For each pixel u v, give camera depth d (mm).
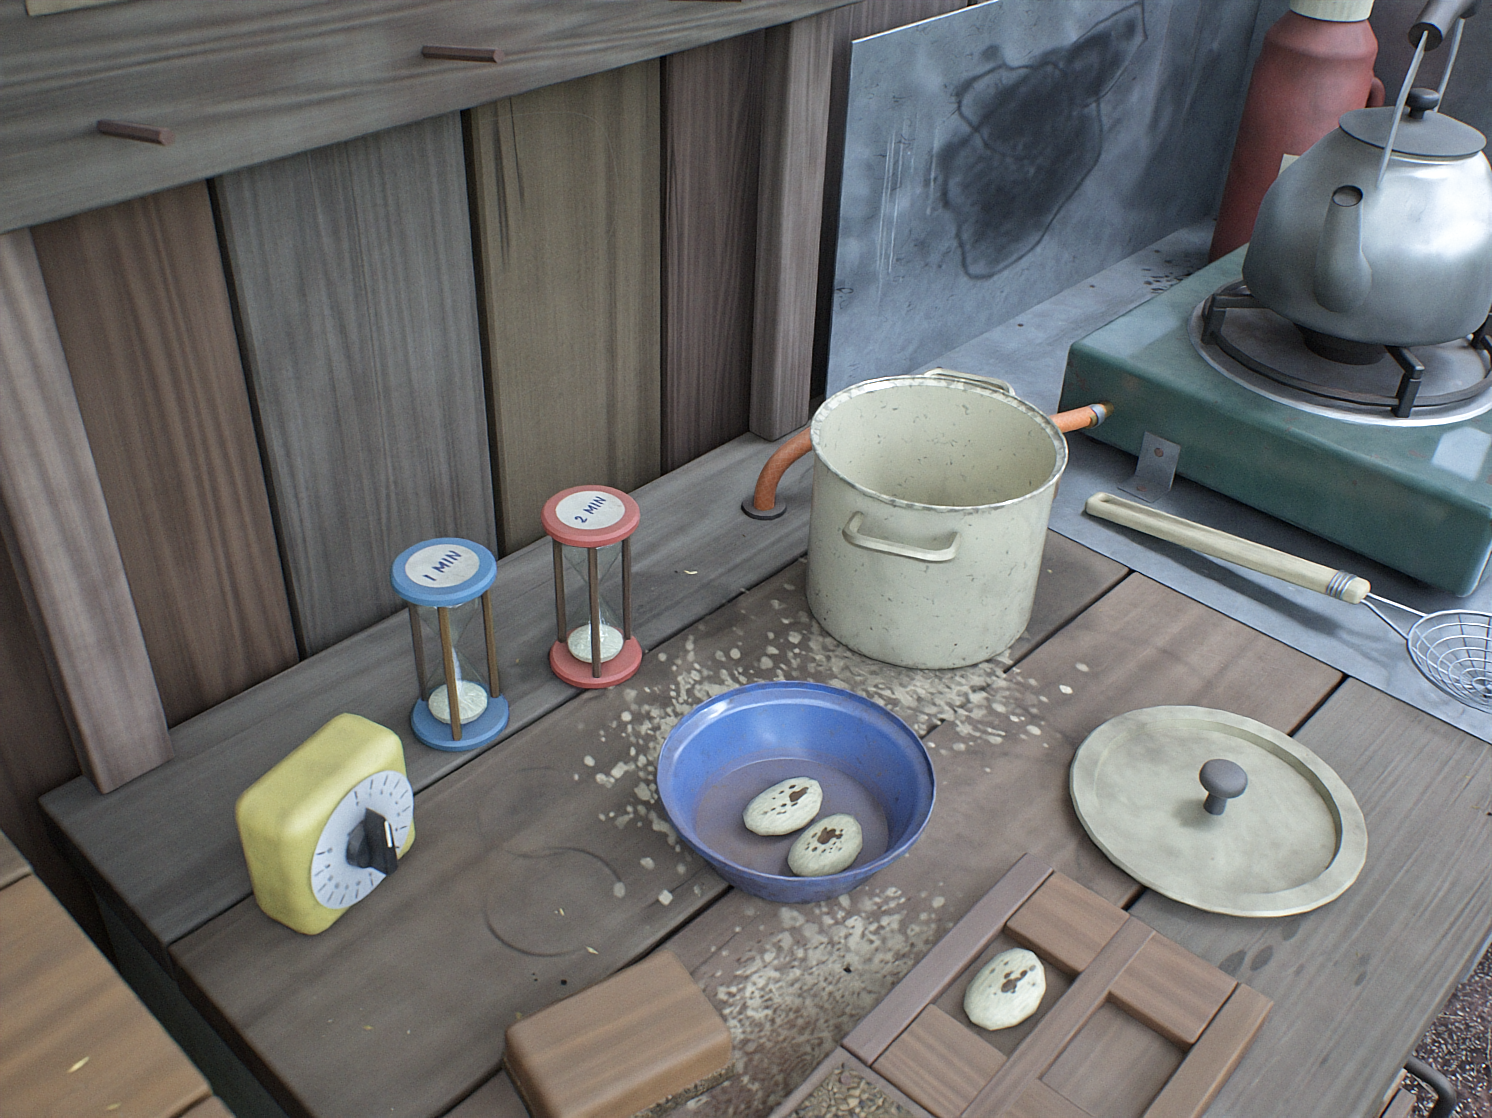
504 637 917
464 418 935
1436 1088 840
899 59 1024
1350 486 977
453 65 732
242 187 748
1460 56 1301
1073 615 959
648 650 916
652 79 929
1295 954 729
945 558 801
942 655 889
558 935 724
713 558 994
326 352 832
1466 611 931
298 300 803
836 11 1032
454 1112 642
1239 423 1016
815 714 820
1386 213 966
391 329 860
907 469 984
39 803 789
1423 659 925
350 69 690
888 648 891
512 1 742
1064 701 883
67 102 599
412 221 837
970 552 843
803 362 1105
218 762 817
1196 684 900
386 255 834
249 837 683
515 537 1022
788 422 1125
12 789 803
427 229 848
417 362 886
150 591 814
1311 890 749
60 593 717
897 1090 635
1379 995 710
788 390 1106
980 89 1115
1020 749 846
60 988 571
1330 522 998
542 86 780
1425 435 991
